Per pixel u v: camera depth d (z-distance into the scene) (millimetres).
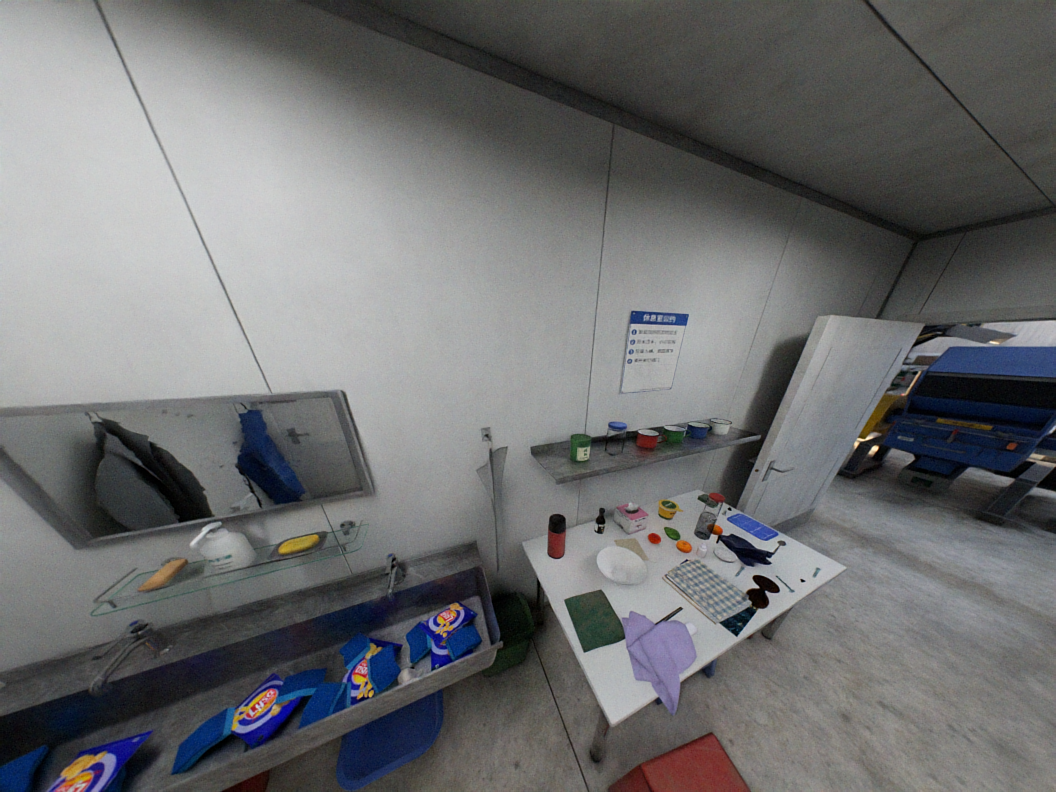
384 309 657
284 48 457
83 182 433
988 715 1030
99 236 459
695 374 1199
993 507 2135
